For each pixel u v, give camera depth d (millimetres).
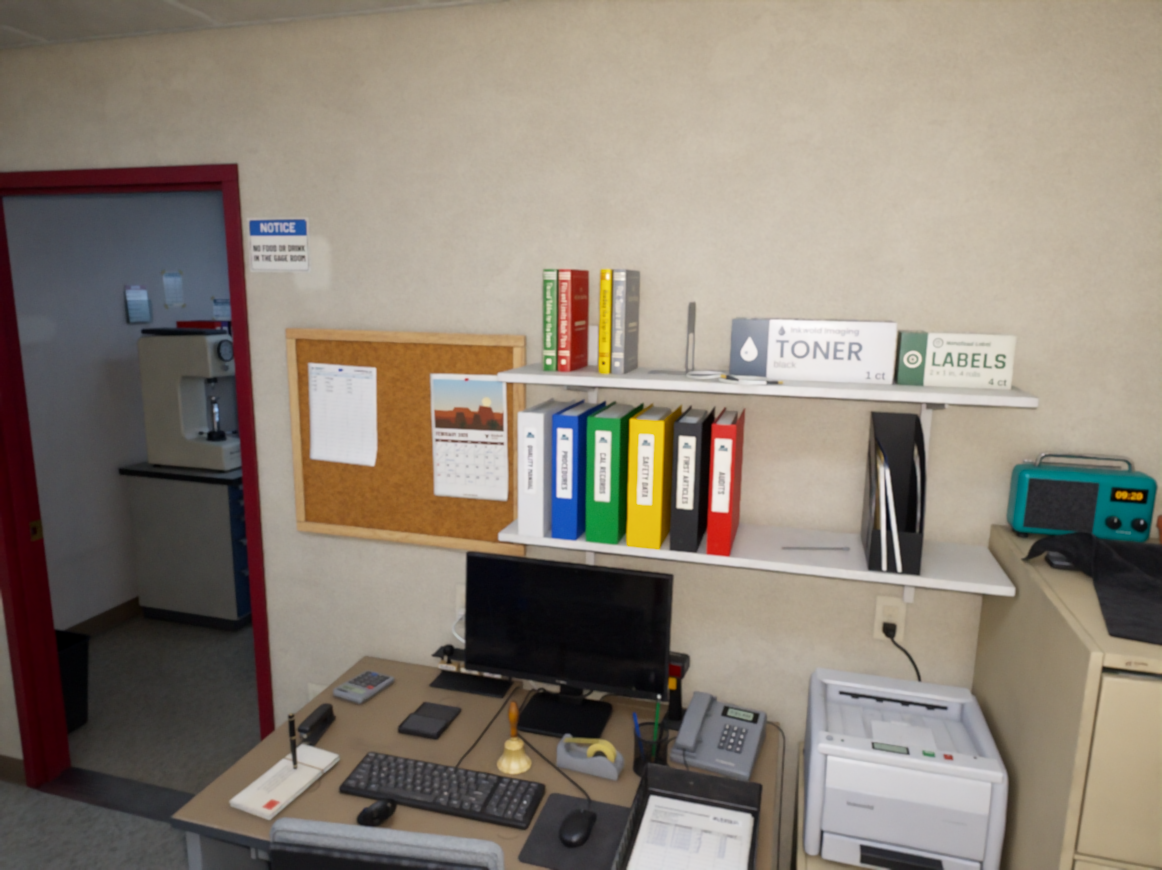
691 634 2050
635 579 1891
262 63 2107
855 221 1764
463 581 2216
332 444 2238
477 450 2112
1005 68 1631
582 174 1918
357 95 2047
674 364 1937
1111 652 1159
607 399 2001
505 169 1970
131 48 2213
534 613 1975
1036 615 1425
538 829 1607
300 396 2241
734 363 1731
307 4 1944
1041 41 1605
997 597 1696
